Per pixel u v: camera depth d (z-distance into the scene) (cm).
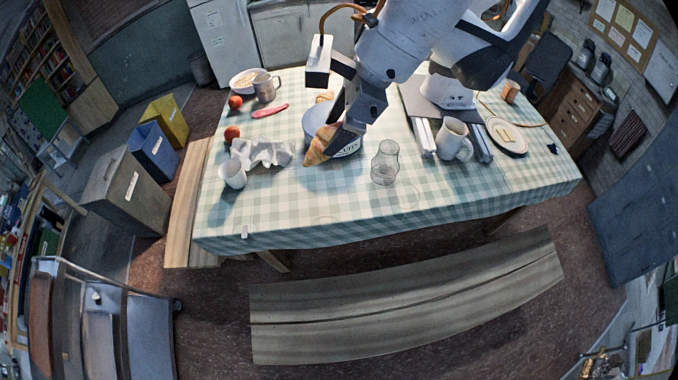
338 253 123.2
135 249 129.4
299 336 63.6
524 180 53.9
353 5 21.7
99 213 93.5
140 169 114.5
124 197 97.8
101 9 110.9
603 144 100.2
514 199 55.2
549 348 70.3
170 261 78.8
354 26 187.2
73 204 132.2
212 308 108.6
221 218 54.5
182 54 221.1
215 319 105.2
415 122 63.6
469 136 63.7
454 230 123.9
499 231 119.6
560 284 90.8
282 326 65.6
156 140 138.1
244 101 81.6
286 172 60.7
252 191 58.3
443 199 53.0
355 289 70.9
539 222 118.0
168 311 91.7
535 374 64.1
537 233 72.3
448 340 91.1
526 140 63.0
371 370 88.2
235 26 165.2
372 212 52.7
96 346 49.0
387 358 90.8
